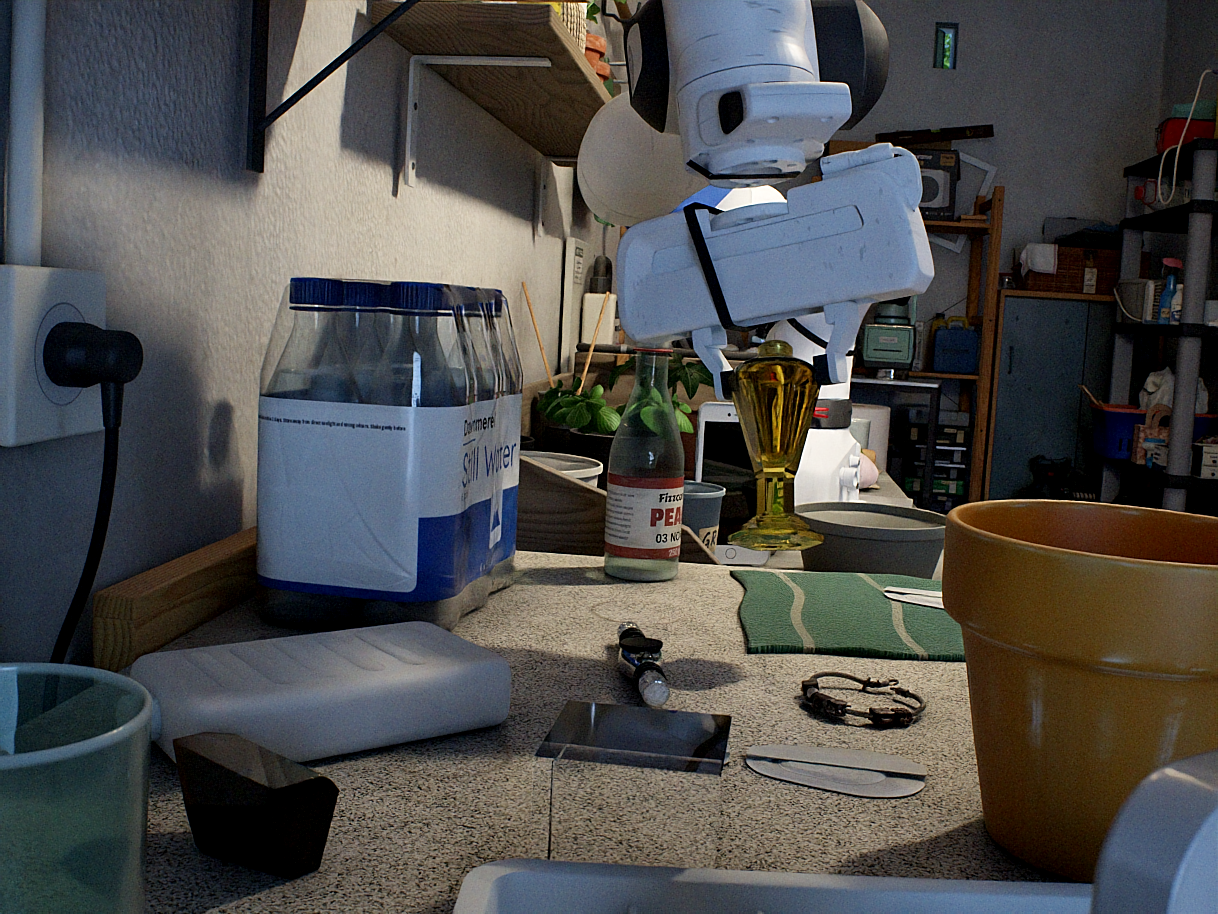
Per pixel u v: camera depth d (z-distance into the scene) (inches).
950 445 225.90
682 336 31.06
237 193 33.20
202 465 32.07
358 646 23.05
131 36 26.74
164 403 29.72
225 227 32.60
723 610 33.11
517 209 72.07
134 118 27.22
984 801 18.70
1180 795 4.37
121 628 25.74
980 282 239.44
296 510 28.39
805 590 35.72
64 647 23.05
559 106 57.49
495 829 18.37
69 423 23.09
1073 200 235.70
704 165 29.60
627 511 35.86
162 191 28.85
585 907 14.14
